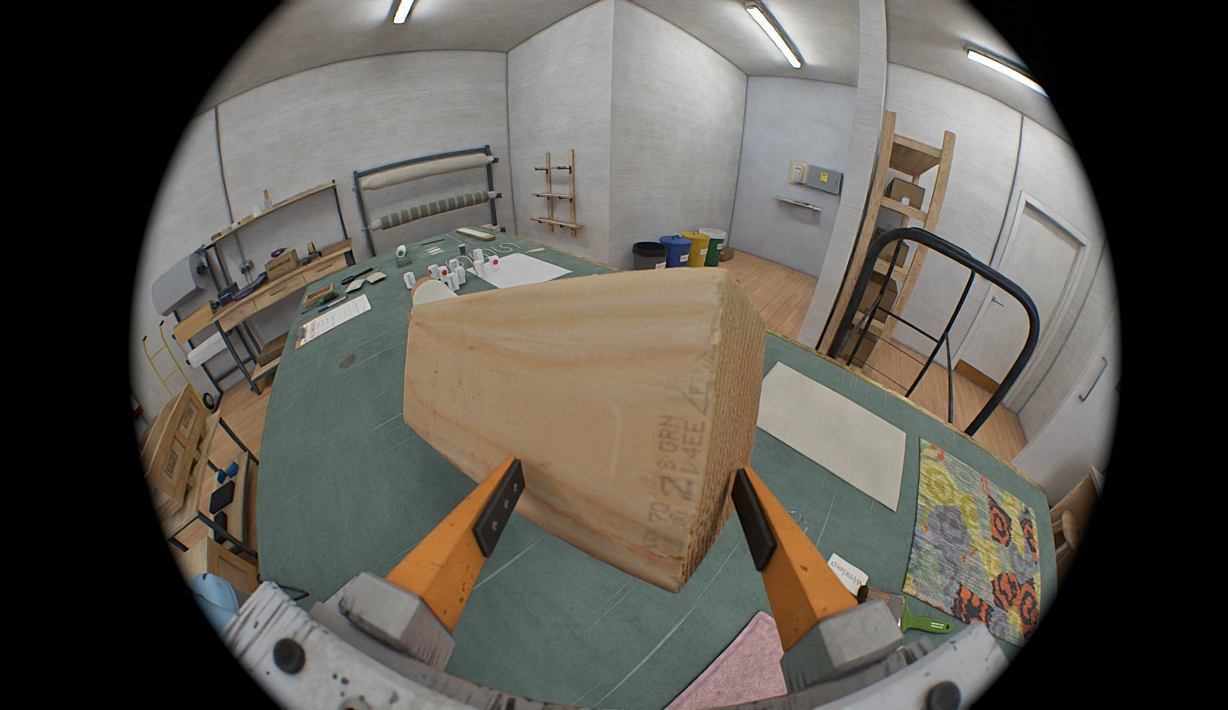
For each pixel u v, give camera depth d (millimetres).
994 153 871
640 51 1744
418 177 2283
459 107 2323
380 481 343
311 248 1737
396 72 1575
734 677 176
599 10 1397
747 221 4147
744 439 105
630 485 70
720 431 70
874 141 946
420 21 1062
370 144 1857
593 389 79
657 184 2770
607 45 1585
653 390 69
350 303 842
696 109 2587
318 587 181
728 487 92
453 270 998
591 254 2925
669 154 2671
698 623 236
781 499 361
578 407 81
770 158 3394
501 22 1494
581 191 2608
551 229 3167
